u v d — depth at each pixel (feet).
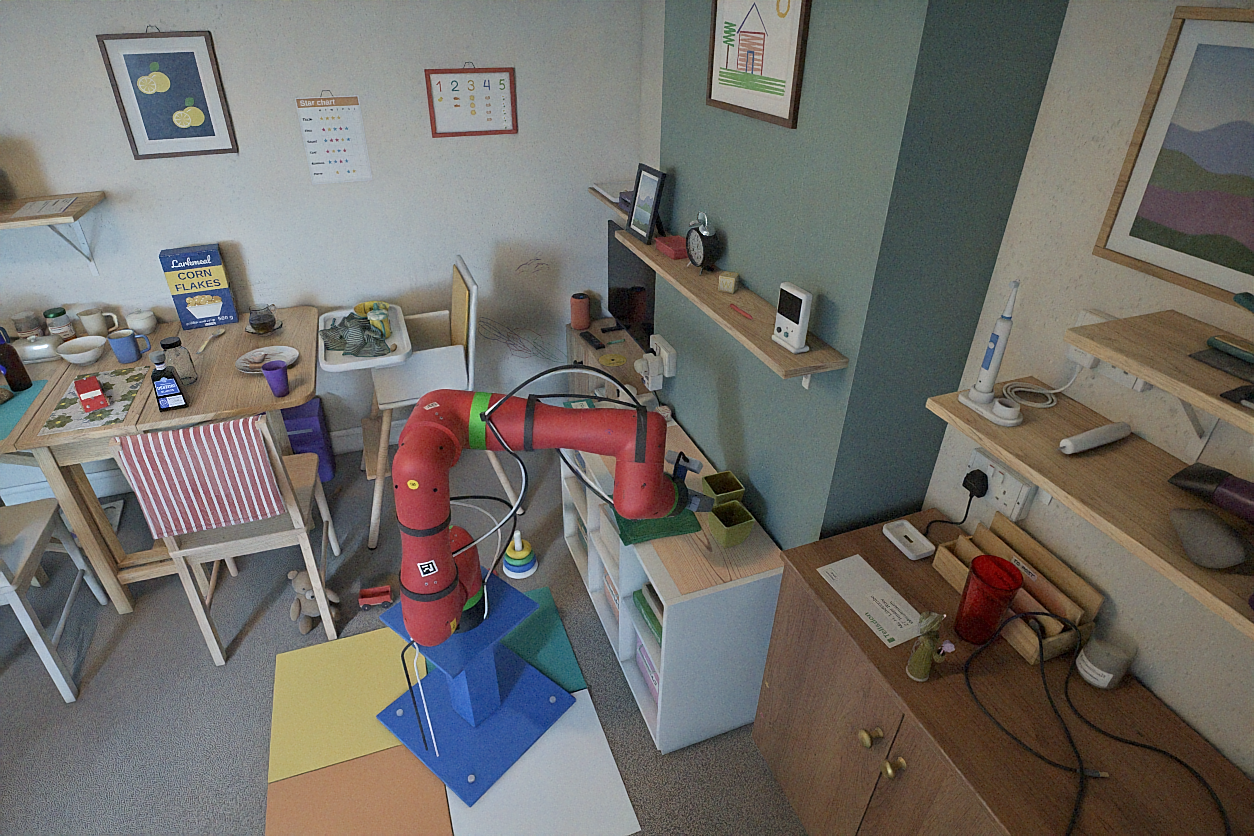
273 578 7.891
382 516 8.898
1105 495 3.148
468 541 5.363
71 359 7.106
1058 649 3.888
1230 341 2.850
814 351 4.423
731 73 5.011
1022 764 3.349
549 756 6.070
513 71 8.416
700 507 5.126
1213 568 2.727
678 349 6.950
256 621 7.332
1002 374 4.407
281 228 8.336
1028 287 4.107
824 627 4.357
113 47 6.836
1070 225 3.774
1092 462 3.382
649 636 5.891
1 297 7.564
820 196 4.325
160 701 6.434
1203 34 2.948
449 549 4.560
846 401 4.451
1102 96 3.464
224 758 5.964
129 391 6.793
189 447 5.537
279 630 7.236
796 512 5.301
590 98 8.918
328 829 5.455
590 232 9.857
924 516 5.030
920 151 3.664
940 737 3.481
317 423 8.974
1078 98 3.588
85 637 7.054
